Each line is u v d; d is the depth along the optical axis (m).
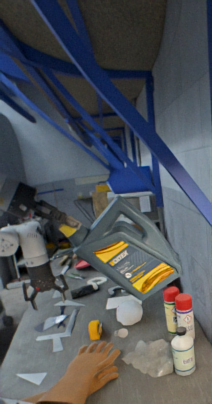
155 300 1.451
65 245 5.767
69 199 6.333
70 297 1.532
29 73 1.291
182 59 0.788
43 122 5.420
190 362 0.909
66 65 1.138
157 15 0.865
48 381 0.916
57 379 0.927
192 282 1.227
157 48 1.021
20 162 5.378
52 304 1.461
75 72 1.153
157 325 1.223
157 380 0.912
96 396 0.856
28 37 1.066
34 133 5.443
